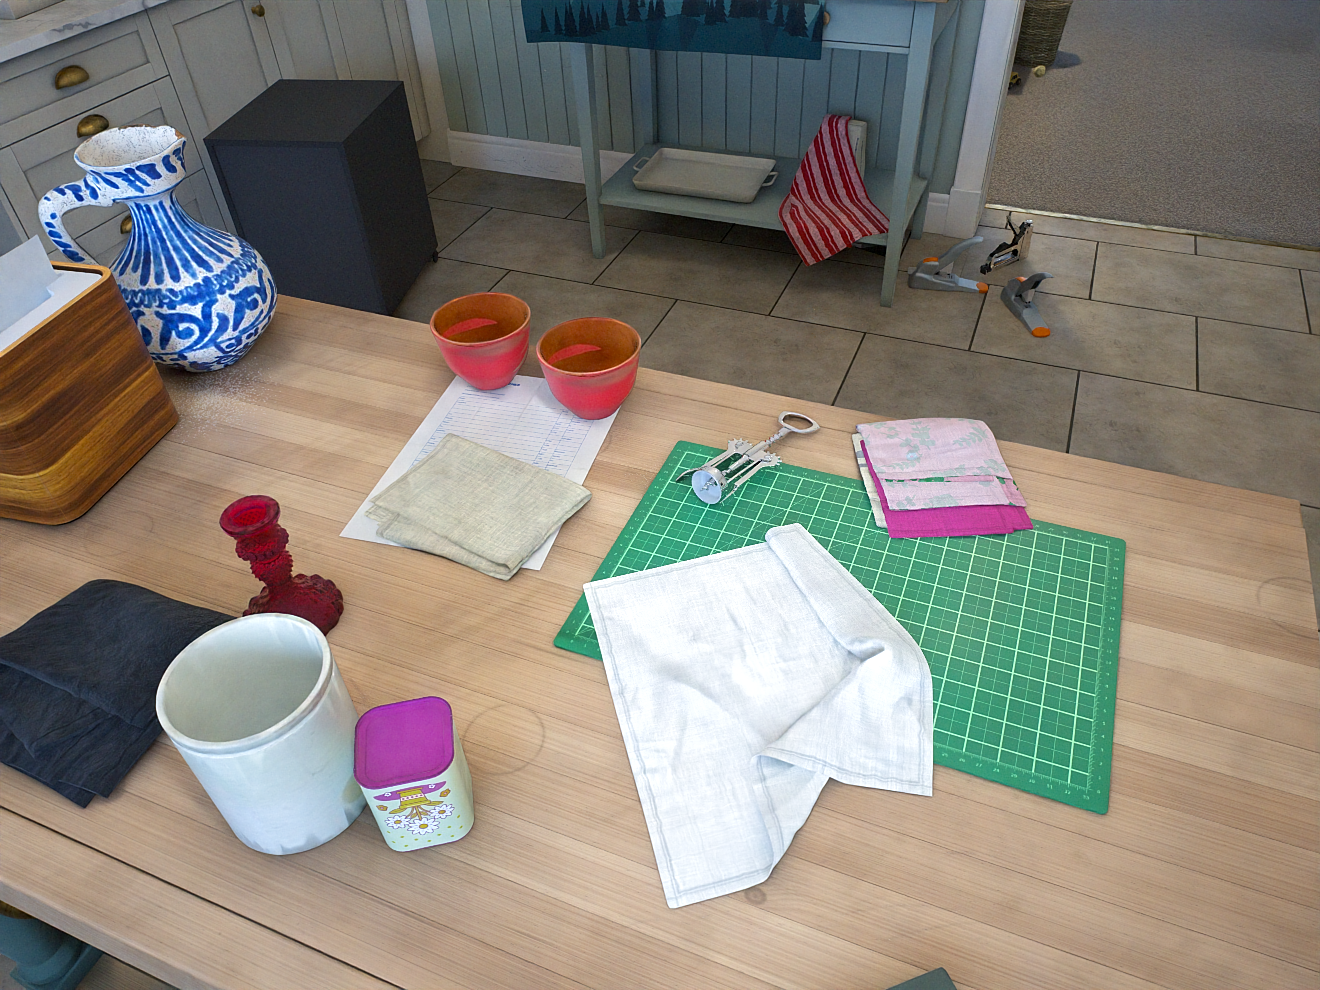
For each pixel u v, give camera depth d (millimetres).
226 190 2667
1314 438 2405
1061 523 910
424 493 960
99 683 761
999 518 908
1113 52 4643
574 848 680
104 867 681
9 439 879
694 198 3068
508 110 3643
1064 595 838
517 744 746
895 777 712
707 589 857
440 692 787
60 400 914
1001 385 2621
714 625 825
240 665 690
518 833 690
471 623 842
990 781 708
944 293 2998
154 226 1049
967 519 908
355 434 1054
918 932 628
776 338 2837
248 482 998
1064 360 2700
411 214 3000
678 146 3393
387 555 909
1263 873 649
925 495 927
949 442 985
